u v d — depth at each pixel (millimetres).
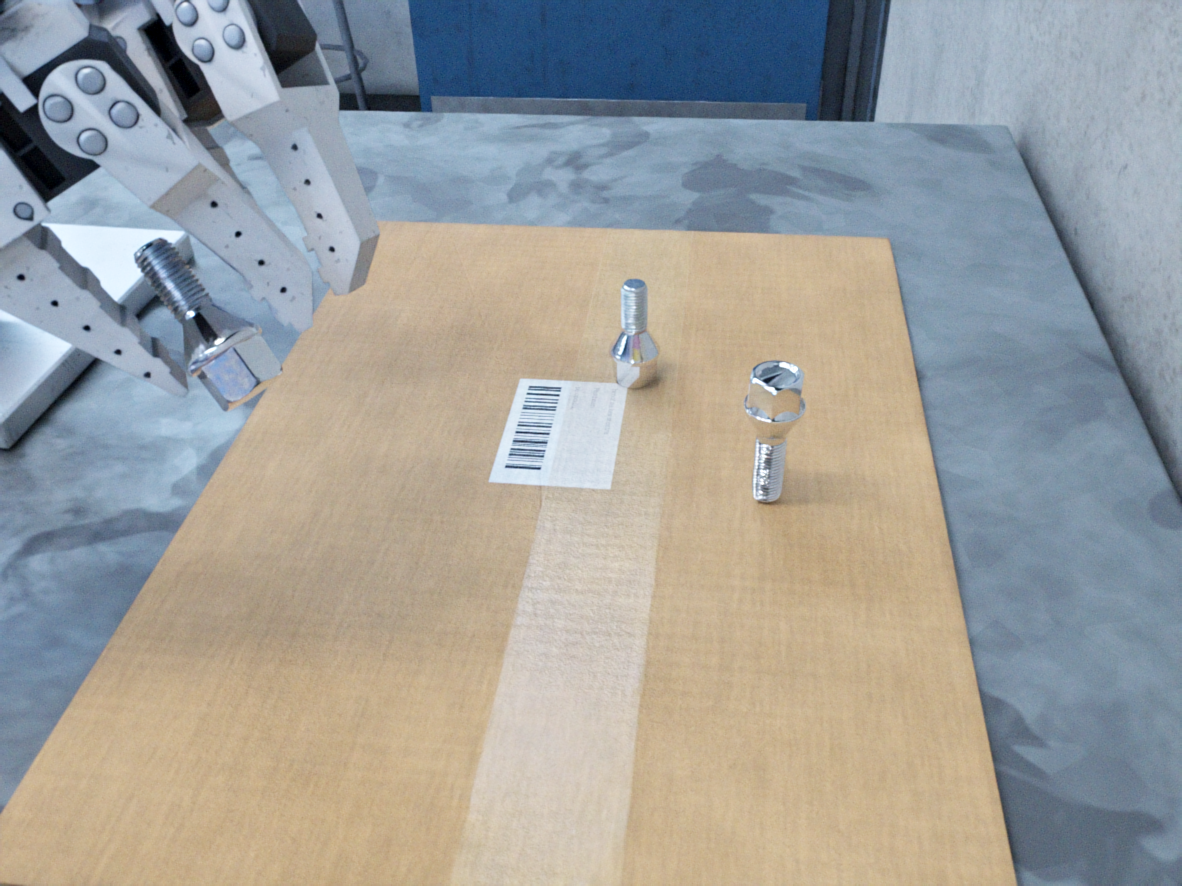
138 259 297
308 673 369
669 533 420
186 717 356
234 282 595
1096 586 398
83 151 259
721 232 618
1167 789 330
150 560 422
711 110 2470
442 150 732
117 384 519
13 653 386
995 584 400
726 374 505
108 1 306
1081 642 377
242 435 477
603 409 485
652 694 358
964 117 934
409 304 563
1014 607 391
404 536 422
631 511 430
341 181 319
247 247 293
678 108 2476
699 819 321
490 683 364
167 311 572
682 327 538
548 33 2411
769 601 390
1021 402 489
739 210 649
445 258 601
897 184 672
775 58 2383
